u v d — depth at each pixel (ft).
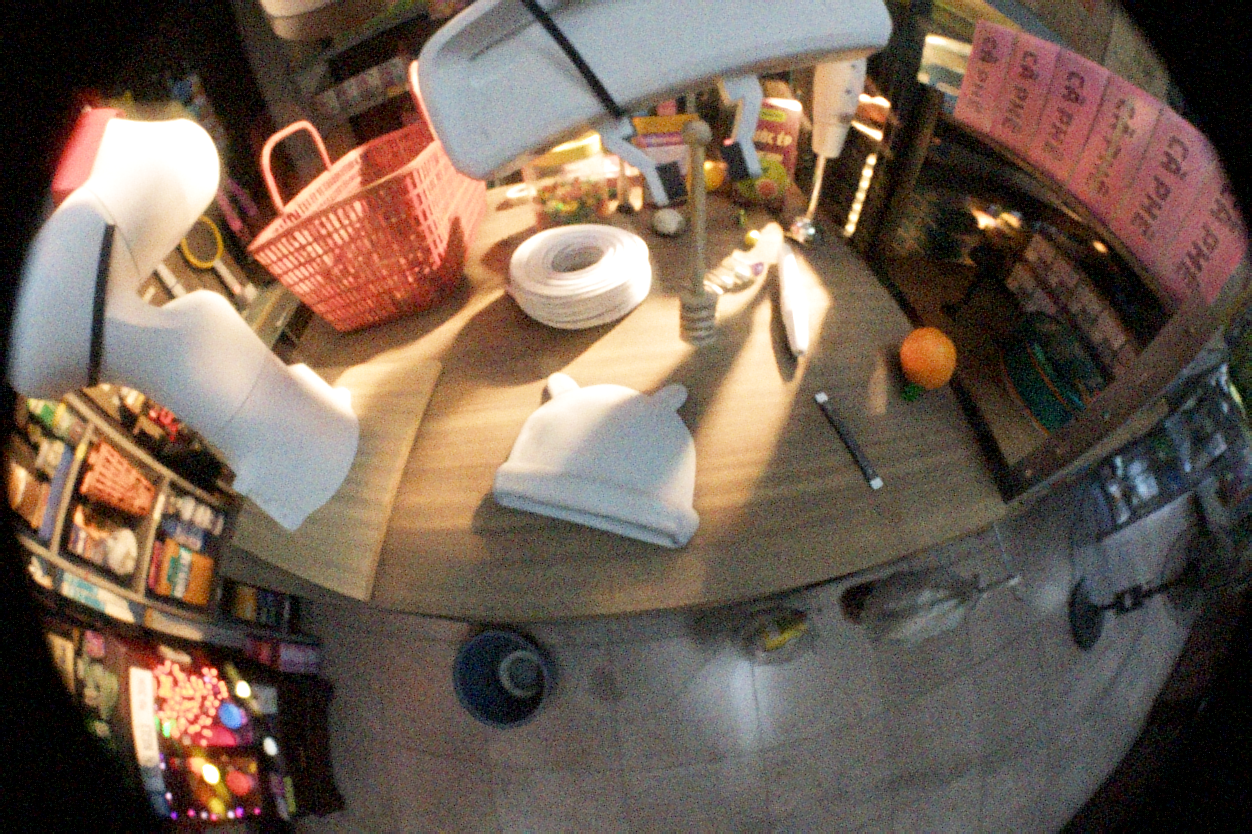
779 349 1.280
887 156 1.199
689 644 3.439
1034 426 1.048
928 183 1.349
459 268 1.590
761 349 1.282
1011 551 3.427
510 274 1.336
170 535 1.698
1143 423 0.949
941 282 1.554
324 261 1.091
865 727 2.674
